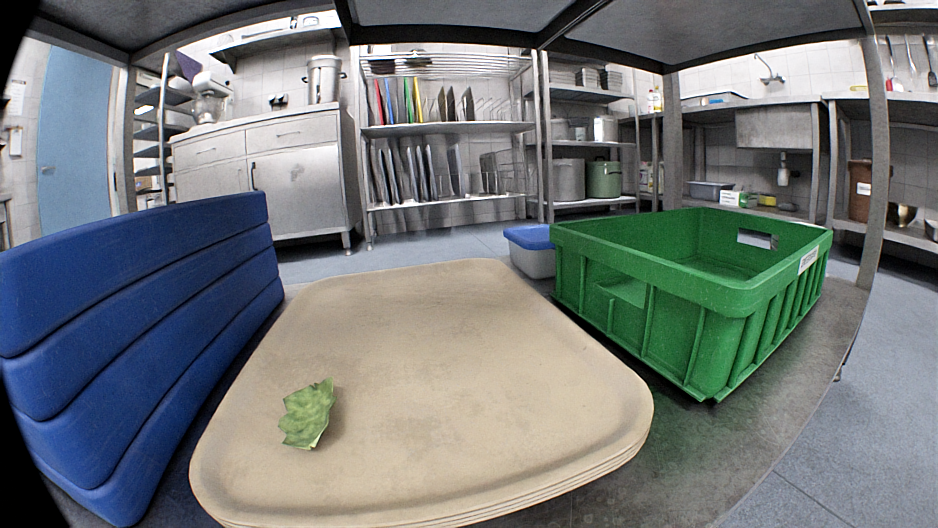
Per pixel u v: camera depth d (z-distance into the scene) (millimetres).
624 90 2652
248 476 114
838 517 118
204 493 77
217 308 254
